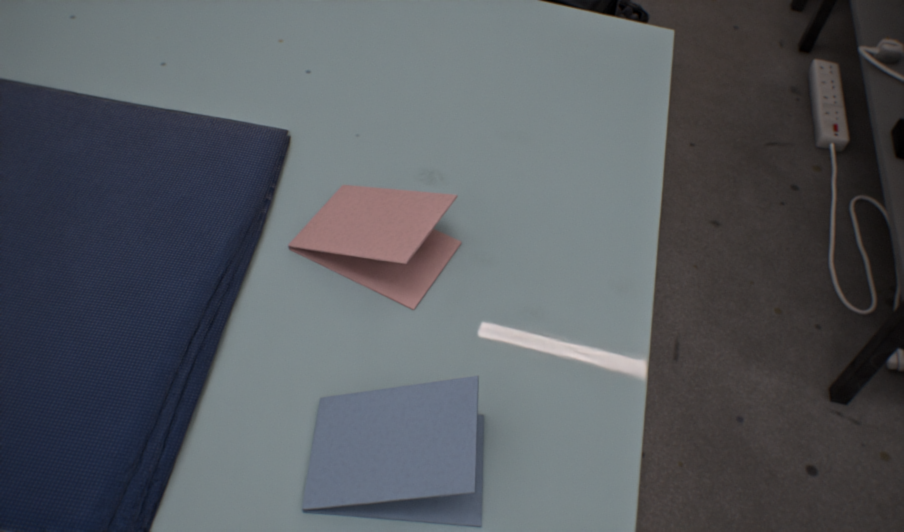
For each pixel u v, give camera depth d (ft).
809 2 7.610
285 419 1.157
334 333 1.257
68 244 1.285
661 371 4.817
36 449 1.064
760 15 7.378
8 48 1.591
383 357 1.240
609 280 1.384
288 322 1.261
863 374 4.570
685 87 6.582
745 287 5.303
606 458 1.173
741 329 5.080
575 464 1.162
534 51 1.770
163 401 1.131
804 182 6.011
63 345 1.166
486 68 1.714
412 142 1.547
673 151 6.072
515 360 1.262
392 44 1.731
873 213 5.880
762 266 5.436
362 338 1.257
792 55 7.032
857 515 4.368
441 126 1.584
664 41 1.846
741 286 5.304
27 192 1.343
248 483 1.093
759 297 5.262
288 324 1.259
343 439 1.117
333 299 1.298
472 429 1.065
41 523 1.008
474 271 1.365
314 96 1.599
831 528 4.305
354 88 1.627
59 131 1.438
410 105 1.613
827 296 5.330
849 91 6.790
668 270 5.323
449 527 1.084
